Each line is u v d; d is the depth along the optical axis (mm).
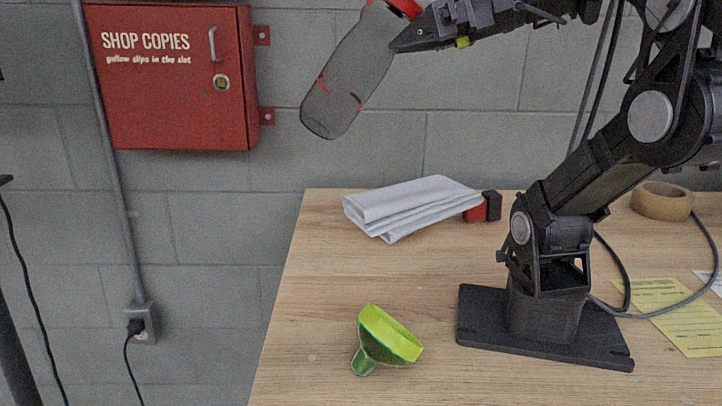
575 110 1014
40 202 1076
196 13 820
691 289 699
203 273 1164
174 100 881
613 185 459
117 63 852
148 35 833
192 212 1095
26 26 921
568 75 983
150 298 1191
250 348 1265
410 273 725
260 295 1195
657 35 347
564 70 979
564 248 536
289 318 618
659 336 599
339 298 662
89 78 944
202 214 1097
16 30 923
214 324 1230
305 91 985
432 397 500
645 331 608
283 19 926
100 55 845
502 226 883
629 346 580
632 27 946
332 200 981
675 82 336
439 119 1016
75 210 1086
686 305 660
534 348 559
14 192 1064
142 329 1153
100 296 1186
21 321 1212
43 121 999
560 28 944
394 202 798
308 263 747
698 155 340
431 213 801
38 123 1000
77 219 1095
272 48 948
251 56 924
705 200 1019
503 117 1017
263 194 1080
